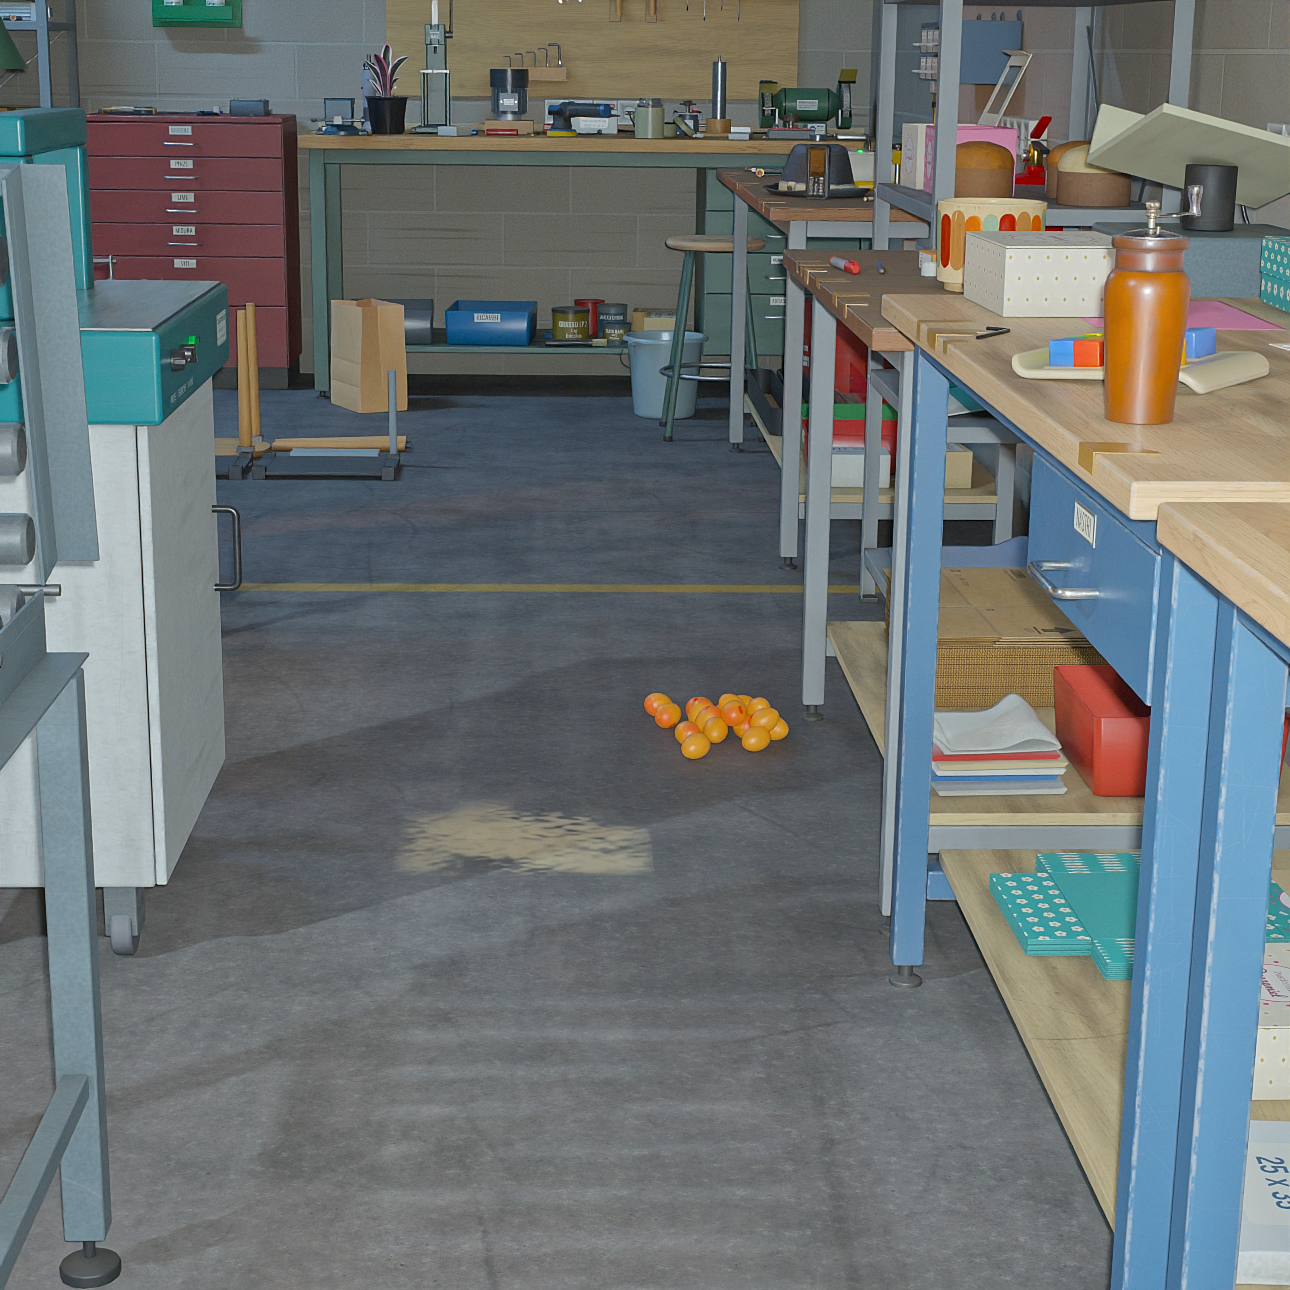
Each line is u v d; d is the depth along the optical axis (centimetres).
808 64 841.5
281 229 801.6
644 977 303.8
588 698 434.3
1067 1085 232.1
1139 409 185.1
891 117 489.6
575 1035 285.6
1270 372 217.7
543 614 498.4
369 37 832.9
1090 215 416.6
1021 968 261.7
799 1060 279.4
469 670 452.7
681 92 840.5
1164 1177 176.6
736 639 479.4
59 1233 236.4
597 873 342.0
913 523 285.9
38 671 212.1
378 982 301.0
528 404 793.2
